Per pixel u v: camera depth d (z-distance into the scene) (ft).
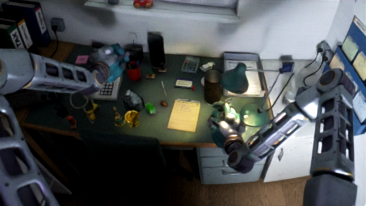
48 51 3.372
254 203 4.130
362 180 3.608
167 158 3.379
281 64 5.517
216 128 2.687
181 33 4.624
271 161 4.009
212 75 3.965
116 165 2.865
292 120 2.386
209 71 3.884
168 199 3.611
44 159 2.375
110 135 2.311
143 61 4.266
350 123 2.039
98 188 3.144
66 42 3.800
